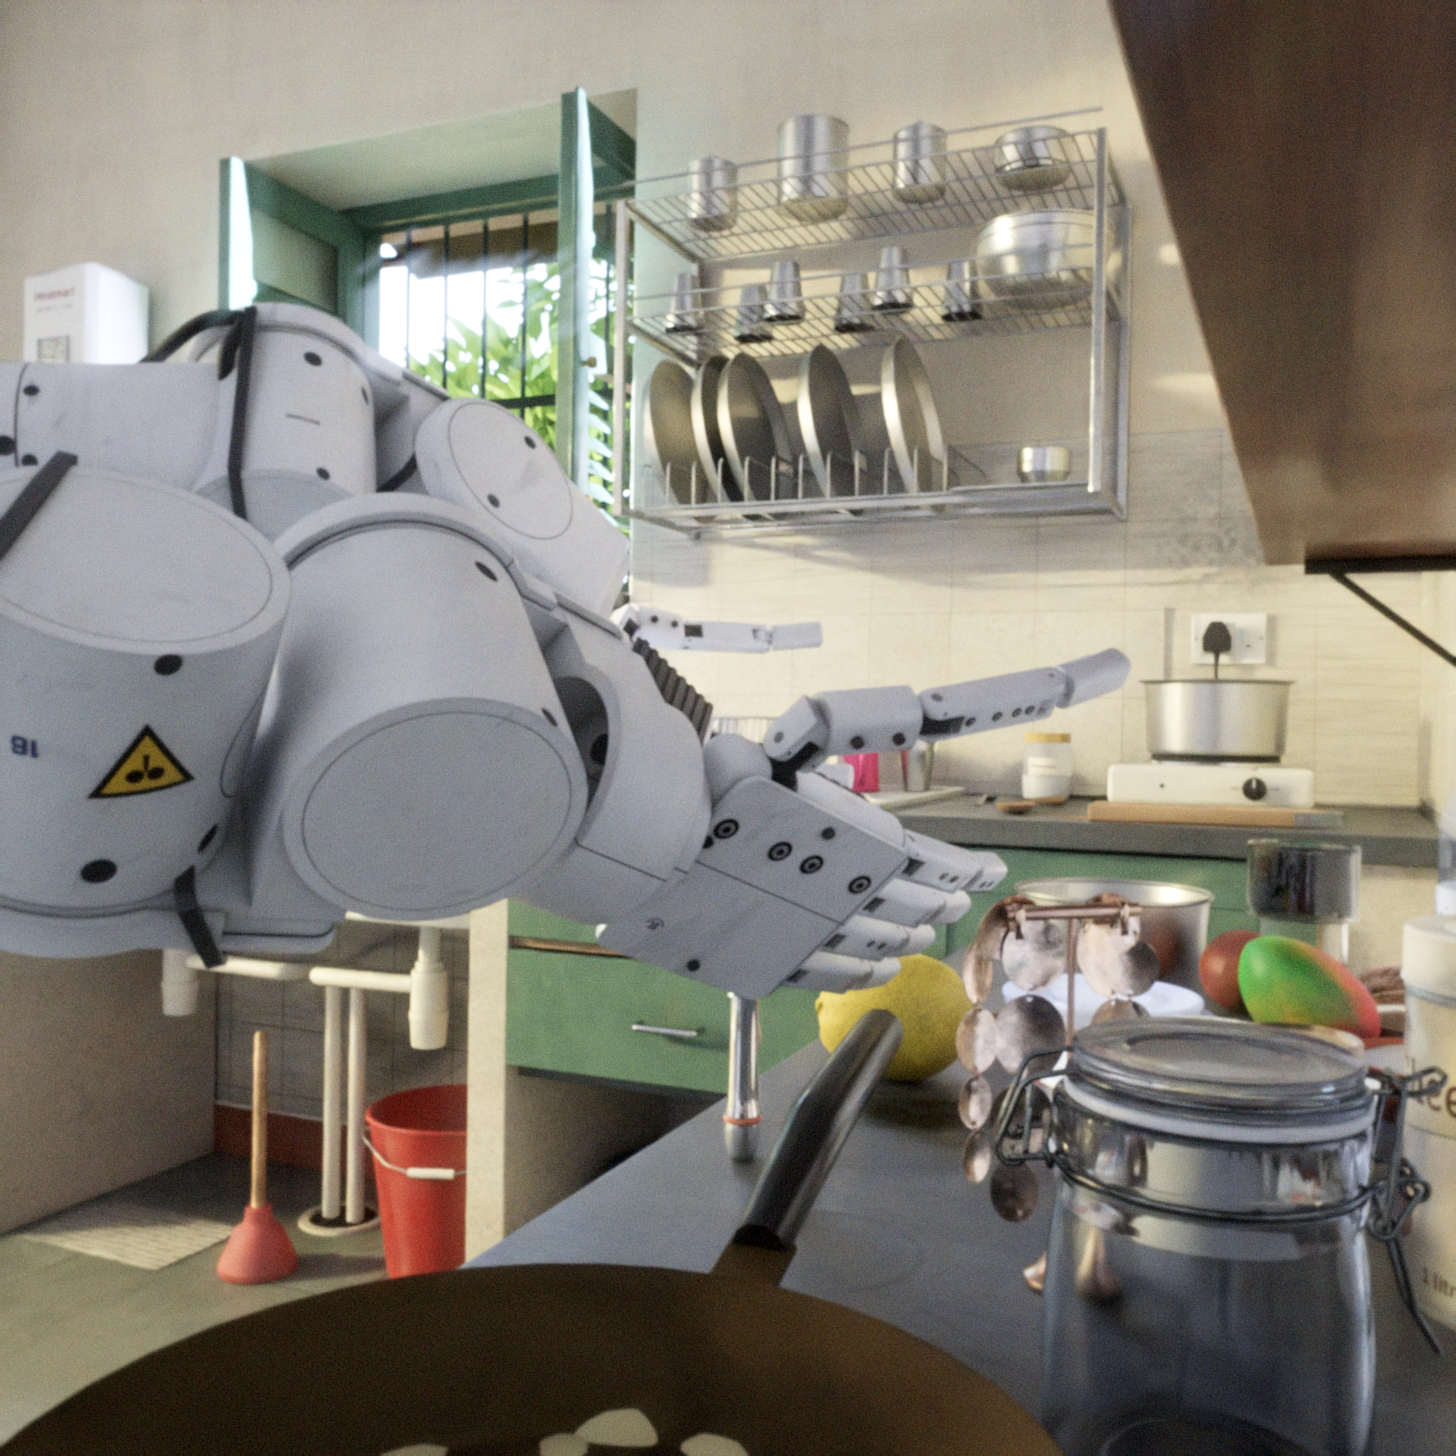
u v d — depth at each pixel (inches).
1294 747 87.17
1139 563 90.96
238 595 12.47
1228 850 65.82
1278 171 12.51
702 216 93.98
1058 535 93.08
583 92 102.02
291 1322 14.68
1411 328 17.38
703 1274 15.69
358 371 23.20
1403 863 62.82
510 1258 20.54
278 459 20.97
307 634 13.73
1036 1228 22.08
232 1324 14.27
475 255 158.48
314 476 21.11
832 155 90.89
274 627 12.36
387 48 115.29
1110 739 91.39
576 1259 20.54
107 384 21.22
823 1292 19.49
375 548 14.38
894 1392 14.06
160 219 125.37
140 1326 87.36
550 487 24.45
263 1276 94.17
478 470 23.07
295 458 21.08
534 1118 86.86
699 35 103.80
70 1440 12.47
